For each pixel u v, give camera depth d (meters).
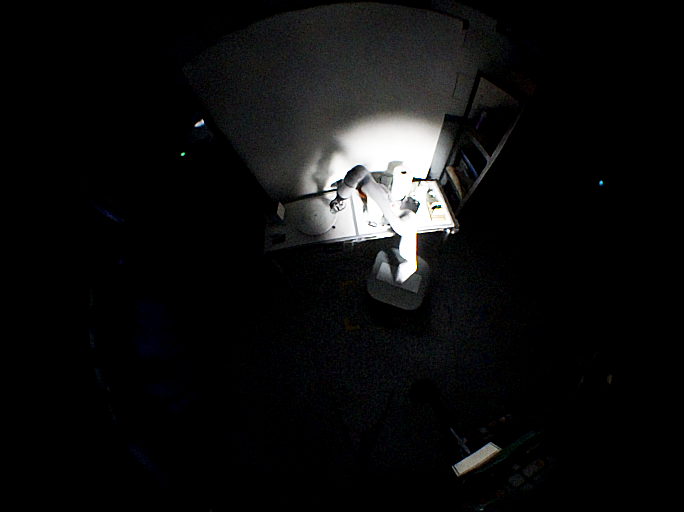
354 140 0.883
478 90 0.543
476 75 0.424
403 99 0.610
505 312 1.503
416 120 0.743
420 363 1.486
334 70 0.437
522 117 0.363
